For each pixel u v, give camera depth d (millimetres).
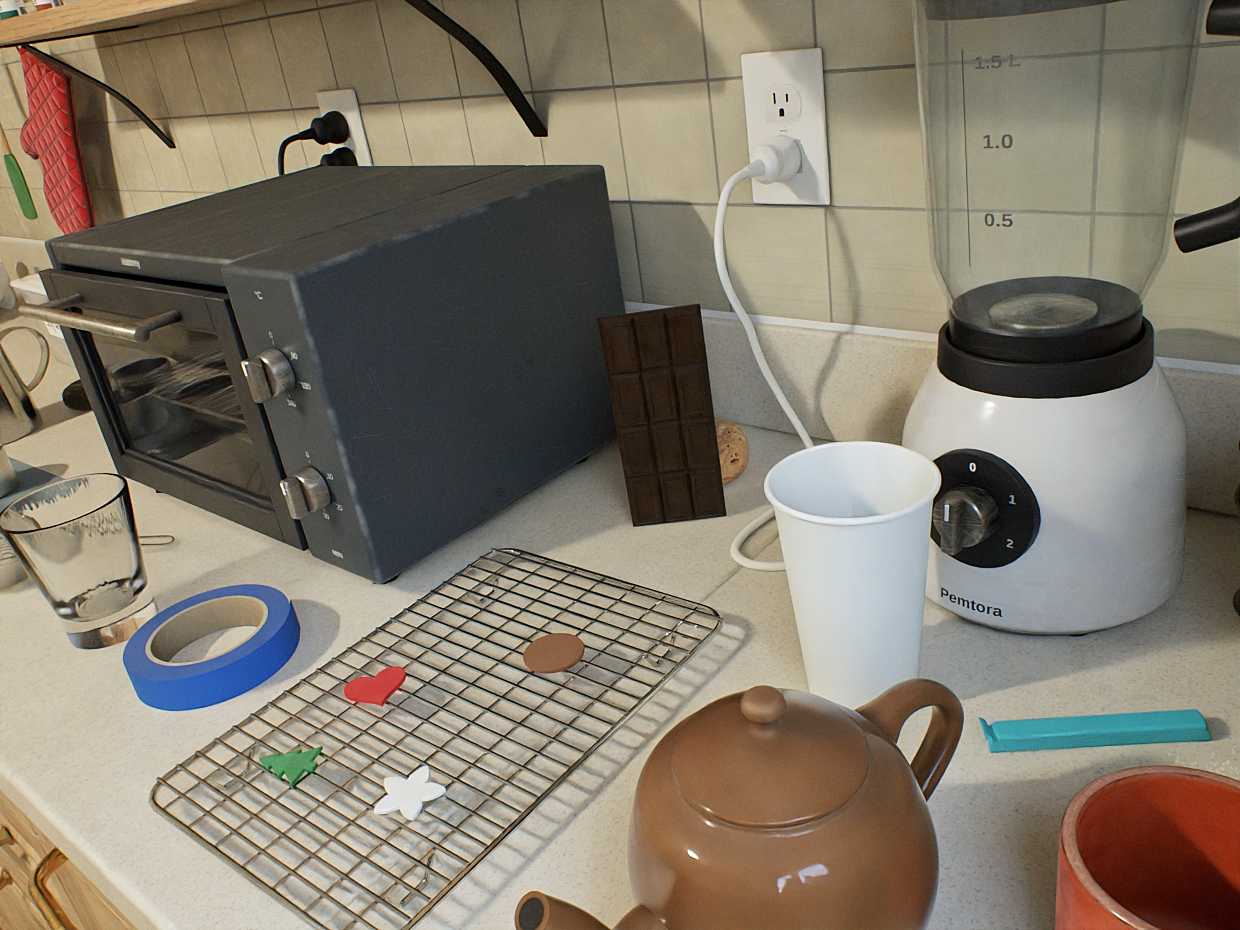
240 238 780
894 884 373
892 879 373
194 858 548
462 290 751
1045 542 572
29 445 1188
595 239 848
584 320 856
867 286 809
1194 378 669
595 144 929
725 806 378
